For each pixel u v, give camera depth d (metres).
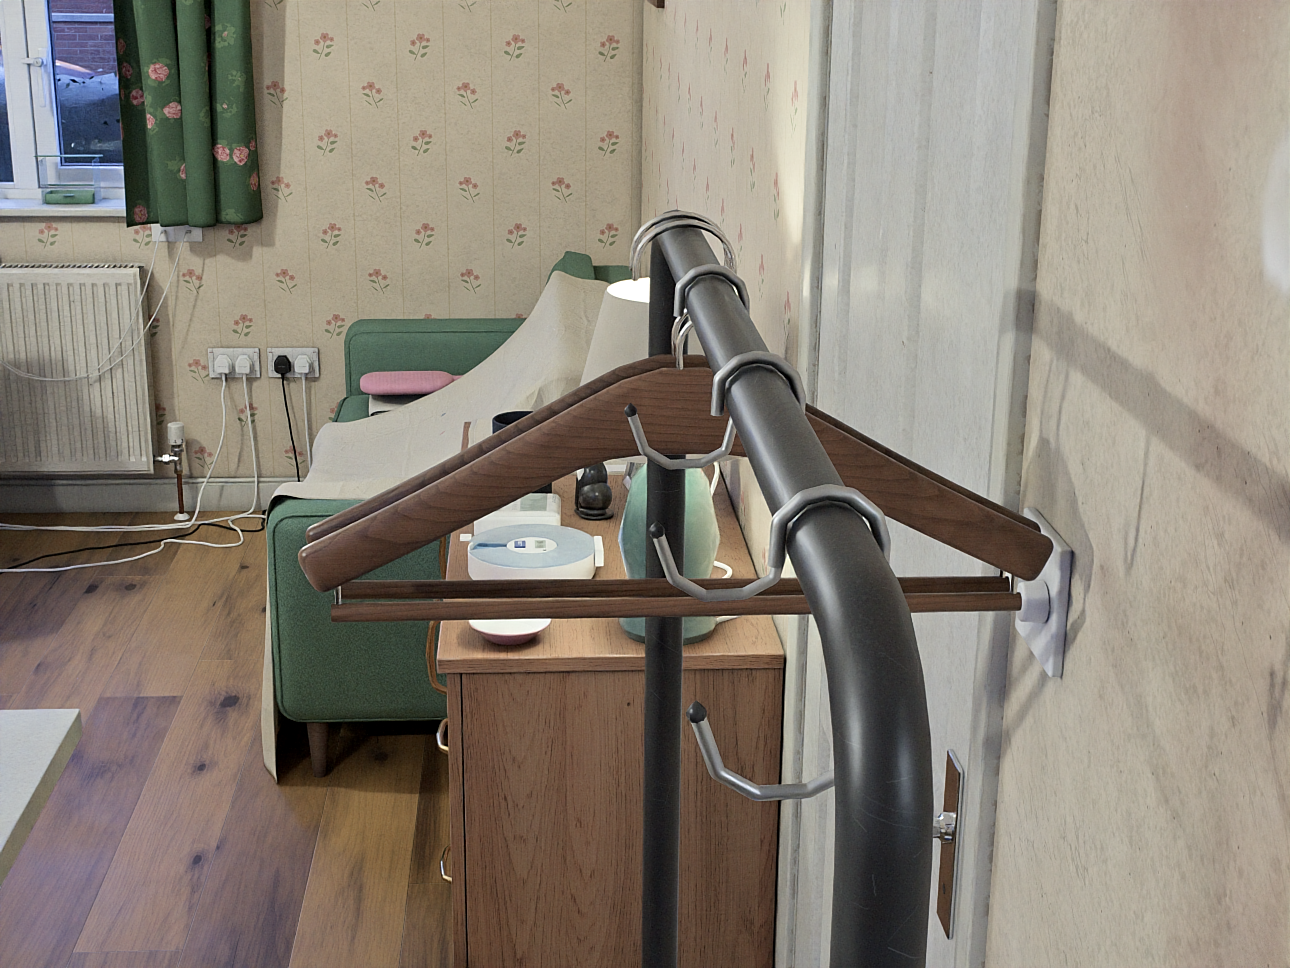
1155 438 0.972
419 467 4.216
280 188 5.160
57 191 5.211
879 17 1.745
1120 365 1.028
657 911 1.237
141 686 4.185
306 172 5.152
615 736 2.388
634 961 2.491
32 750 2.047
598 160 5.201
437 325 5.128
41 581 4.827
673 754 1.204
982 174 1.375
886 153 1.724
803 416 0.639
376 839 3.510
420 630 3.621
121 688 4.173
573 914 2.462
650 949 1.247
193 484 5.383
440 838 3.517
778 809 2.459
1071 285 1.119
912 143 1.586
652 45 4.729
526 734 2.378
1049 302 1.166
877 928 0.449
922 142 1.575
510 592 1.084
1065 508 1.136
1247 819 0.852
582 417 1.018
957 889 1.442
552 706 2.368
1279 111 0.809
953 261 1.453
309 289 5.252
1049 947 1.180
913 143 1.584
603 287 4.558
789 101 2.297
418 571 3.580
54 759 2.036
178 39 4.878
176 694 4.145
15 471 5.225
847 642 0.460
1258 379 0.834
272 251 5.211
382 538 1.030
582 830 2.425
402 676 3.647
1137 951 1.008
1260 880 0.837
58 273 5.063
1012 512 1.088
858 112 1.860
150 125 4.934
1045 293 1.175
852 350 1.906
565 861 2.437
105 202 5.204
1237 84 0.856
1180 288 0.933
